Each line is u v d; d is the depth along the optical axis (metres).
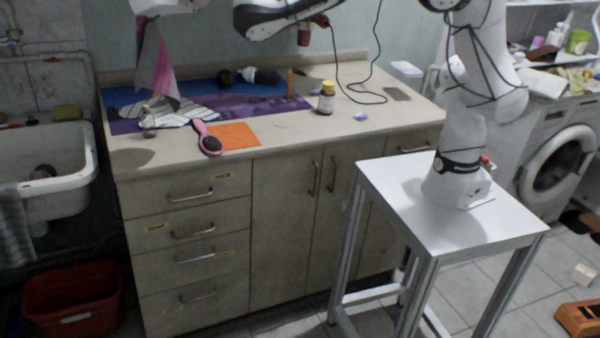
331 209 1.595
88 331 1.672
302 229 1.592
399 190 1.286
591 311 1.883
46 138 1.488
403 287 1.860
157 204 1.271
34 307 1.623
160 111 1.428
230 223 1.430
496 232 1.159
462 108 1.137
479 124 1.142
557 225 2.507
